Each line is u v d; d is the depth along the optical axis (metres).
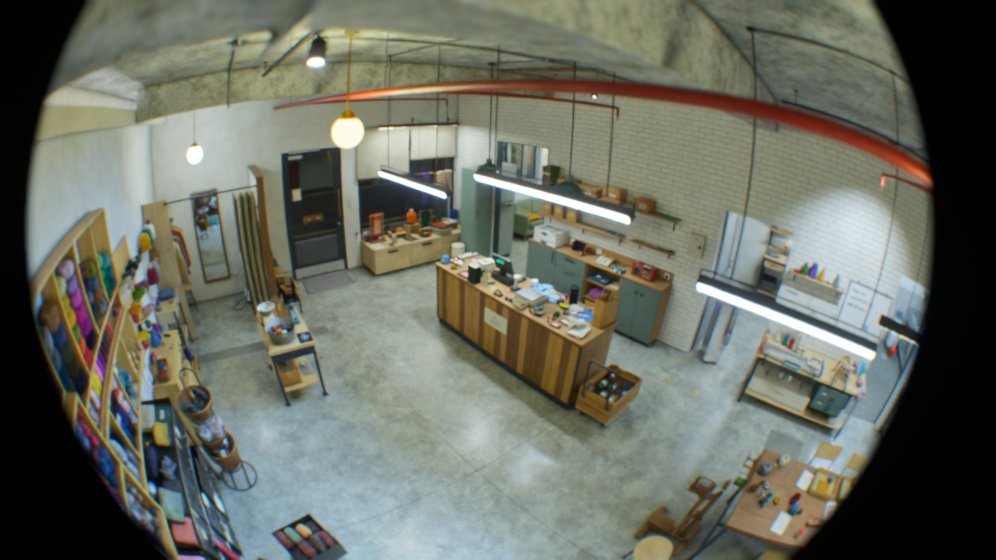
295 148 5.737
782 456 1.634
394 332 5.073
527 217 8.497
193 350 3.872
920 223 1.324
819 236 2.853
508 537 2.162
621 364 4.431
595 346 3.627
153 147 3.994
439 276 5.157
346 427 3.278
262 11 0.417
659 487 2.481
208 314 4.809
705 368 4.133
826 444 1.462
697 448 2.848
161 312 3.175
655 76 1.173
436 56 3.596
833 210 2.648
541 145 6.084
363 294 6.053
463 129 7.556
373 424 3.380
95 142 1.538
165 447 1.370
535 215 8.798
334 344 4.656
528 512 2.421
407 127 6.547
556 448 3.161
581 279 5.469
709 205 4.068
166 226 3.600
